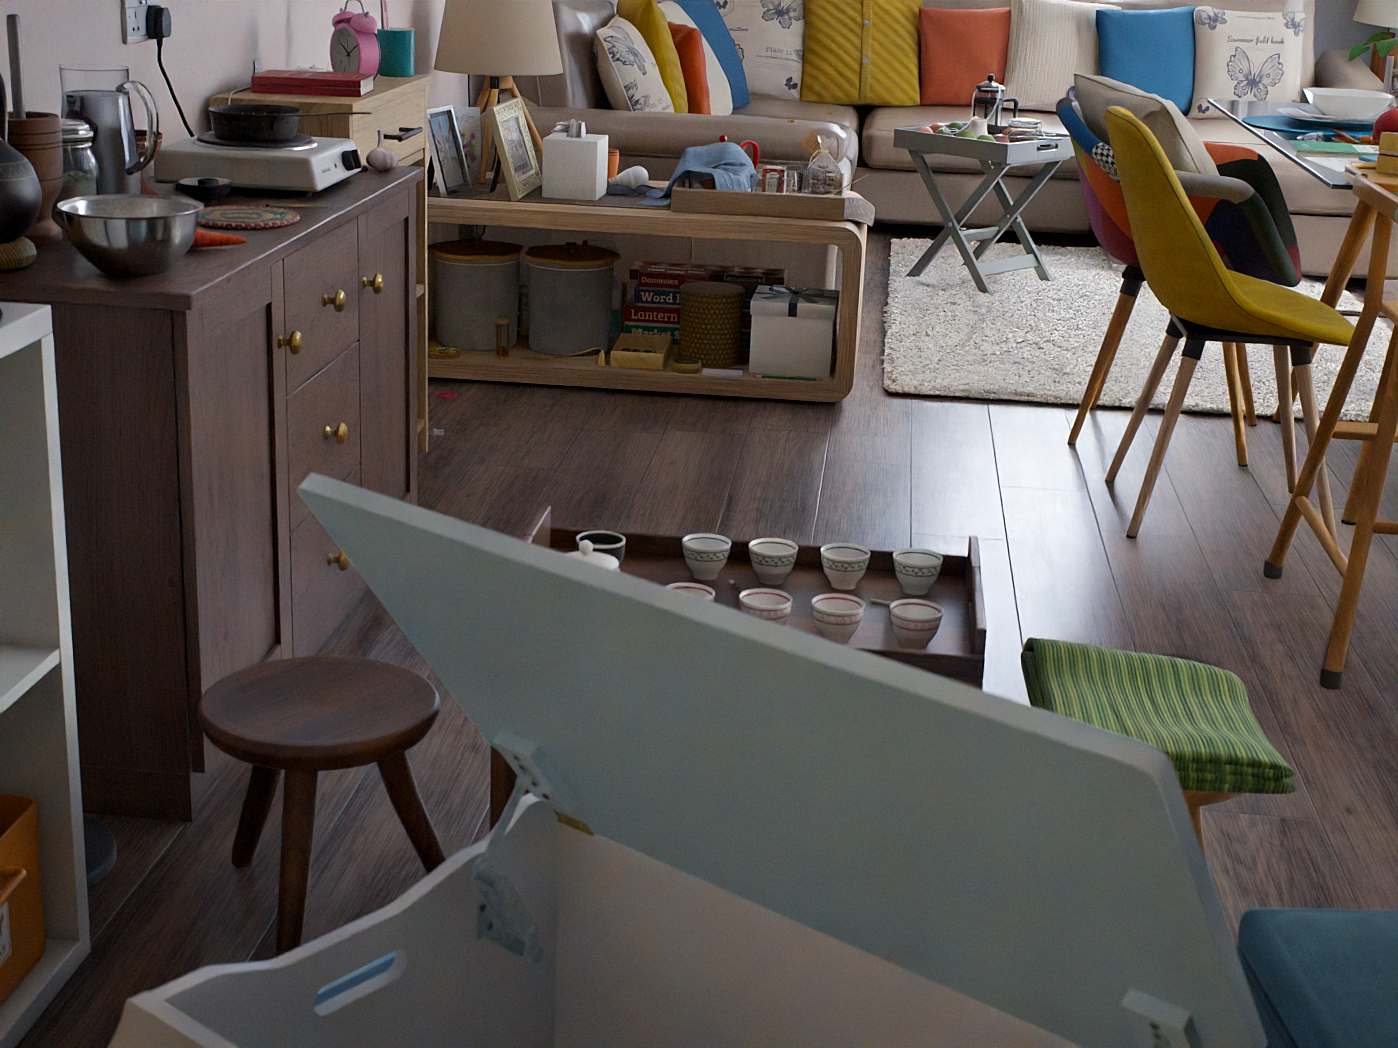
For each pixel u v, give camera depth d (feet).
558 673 4.639
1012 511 13.517
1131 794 3.415
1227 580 12.297
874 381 16.990
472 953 5.463
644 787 4.939
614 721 4.677
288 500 9.514
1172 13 24.743
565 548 8.406
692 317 16.360
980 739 3.592
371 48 12.526
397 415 11.660
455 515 12.958
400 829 8.651
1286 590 12.158
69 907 7.420
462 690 5.181
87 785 8.642
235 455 8.762
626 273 18.661
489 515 12.986
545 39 16.744
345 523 4.676
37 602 7.054
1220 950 3.731
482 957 5.500
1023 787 3.647
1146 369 17.444
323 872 8.252
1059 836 3.726
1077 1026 4.487
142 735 8.539
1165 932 3.792
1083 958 4.141
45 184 8.657
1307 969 5.413
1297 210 21.697
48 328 6.805
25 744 7.232
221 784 9.010
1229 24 24.595
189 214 8.120
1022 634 11.251
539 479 13.814
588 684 4.579
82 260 8.460
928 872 4.268
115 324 7.992
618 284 17.207
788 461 14.494
